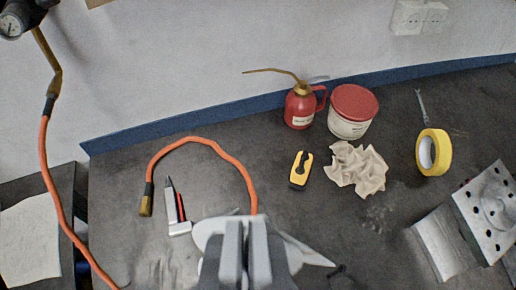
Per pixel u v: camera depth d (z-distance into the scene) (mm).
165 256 504
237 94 644
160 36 459
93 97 509
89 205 563
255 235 96
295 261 148
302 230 535
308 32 552
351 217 547
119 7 383
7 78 377
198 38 489
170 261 499
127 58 470
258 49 554
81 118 540
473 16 617
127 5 386
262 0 462
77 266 960
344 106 603
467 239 379
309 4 494
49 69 412
